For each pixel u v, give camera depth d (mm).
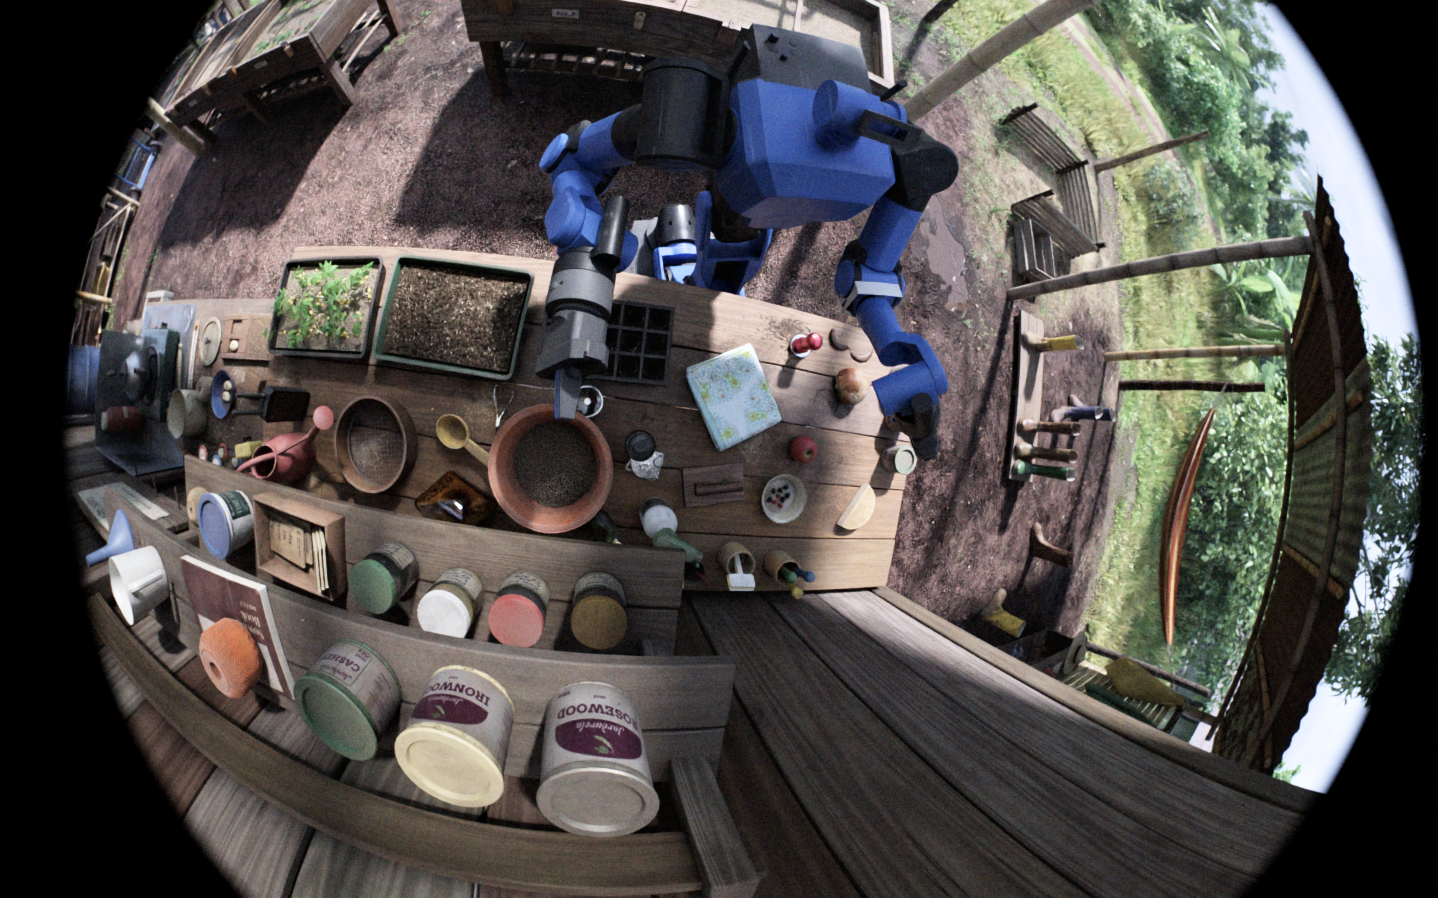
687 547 721
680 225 1403
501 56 1160
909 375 639
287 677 213
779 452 1072
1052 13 573
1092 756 374
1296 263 10646
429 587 531
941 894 213
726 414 974
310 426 668
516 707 322
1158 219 3715
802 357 1078
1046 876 187
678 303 968
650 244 1535
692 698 381
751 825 340
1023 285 2357
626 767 248
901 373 649
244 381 599
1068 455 2278
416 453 780
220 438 577
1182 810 162
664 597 662
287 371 628
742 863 238
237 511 339
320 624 247
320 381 674
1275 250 618
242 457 578
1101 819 238
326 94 961
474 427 831
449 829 197
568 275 463
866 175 529
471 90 1334
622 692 354
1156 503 3806
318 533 422
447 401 805
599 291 479
